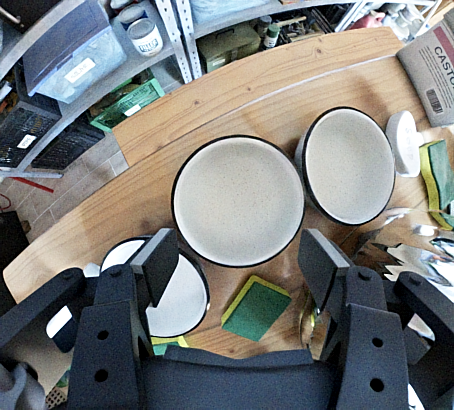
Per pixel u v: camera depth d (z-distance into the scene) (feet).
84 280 0.182
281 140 0.680
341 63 1.593
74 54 1.269
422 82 0.532
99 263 0.771
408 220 0.458
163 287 0.261
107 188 0.727
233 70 1.676
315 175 0.656
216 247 0.621
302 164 0.503
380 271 0.411
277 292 0.678
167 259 0.283
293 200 0.558
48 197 3.345
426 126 0.622
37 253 0.786
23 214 3.432
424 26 1.736
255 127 0.678
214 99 1.726
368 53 1.537
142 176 0.716
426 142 0.635
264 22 2.227
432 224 0.362
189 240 0.541
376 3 2.024
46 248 0.778
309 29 2.615
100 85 1.913
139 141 1.802
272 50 1.622
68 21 1.163
